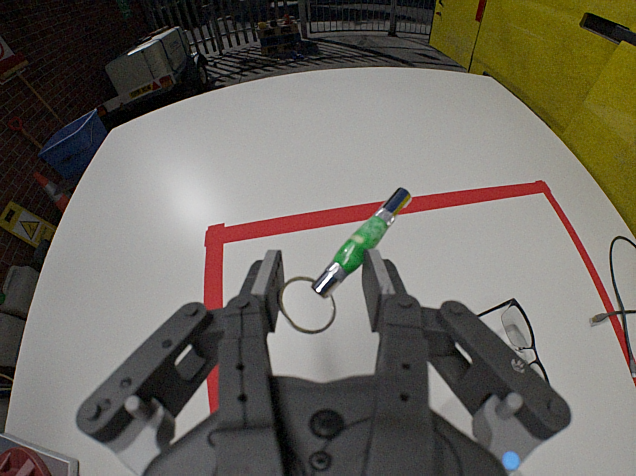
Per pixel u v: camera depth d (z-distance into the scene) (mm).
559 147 408
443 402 191
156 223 328
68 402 172
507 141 405
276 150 394
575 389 162
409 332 68
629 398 131
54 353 207
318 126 426
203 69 2299
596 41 362
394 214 130
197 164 392
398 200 132
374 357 224
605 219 290
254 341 60
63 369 196
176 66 2028
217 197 346
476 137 407
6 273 791
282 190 345
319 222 313
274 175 362
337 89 509
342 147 390
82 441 148
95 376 199
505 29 721
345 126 423
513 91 856
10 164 847
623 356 163
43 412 155
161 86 1750
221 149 409
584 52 421
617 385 146
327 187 344
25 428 135
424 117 439
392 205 131
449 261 275
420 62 2674
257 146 404
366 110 452
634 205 369
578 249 264
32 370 185
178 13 2533
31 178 1046
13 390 160
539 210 309
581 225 288
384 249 289
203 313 75
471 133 414
